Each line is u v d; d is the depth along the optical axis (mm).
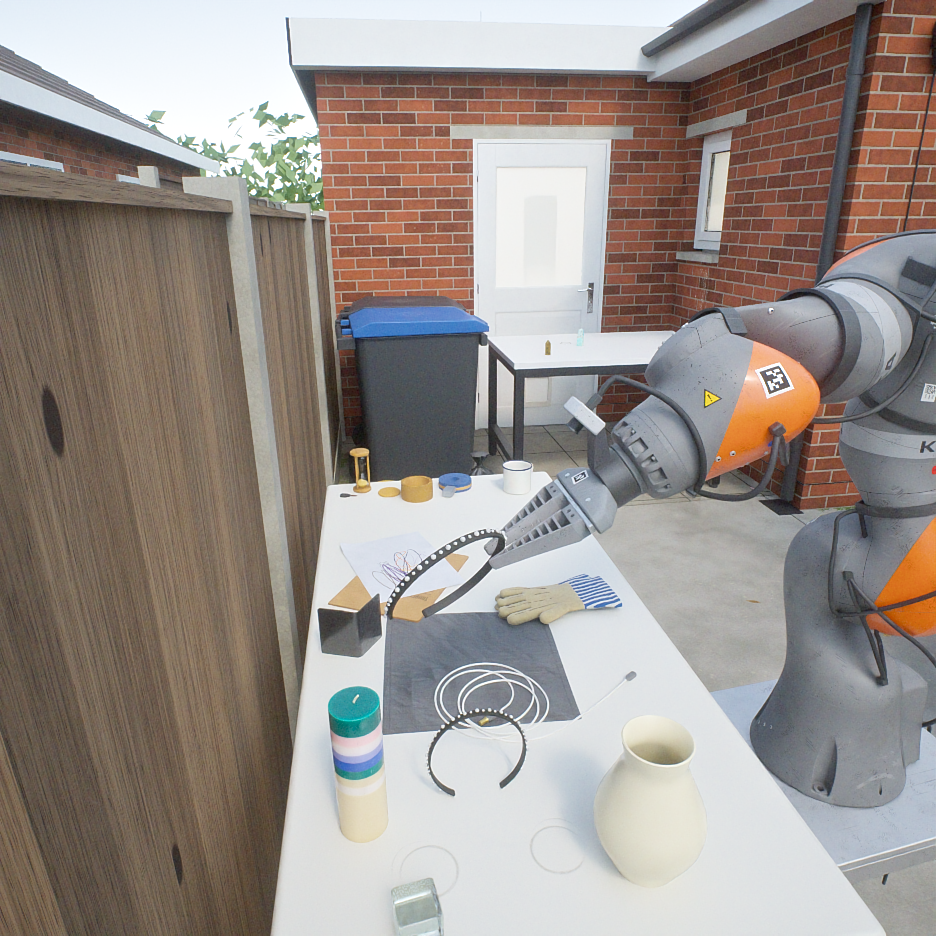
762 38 3388
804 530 1045
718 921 758
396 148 4357
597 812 800
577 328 4947
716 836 864
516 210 4613
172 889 693
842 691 1016
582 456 4485
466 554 1613
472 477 2097
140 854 617
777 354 671
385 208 4472
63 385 519
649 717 807
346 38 3986
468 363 3404
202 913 797
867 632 967
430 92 4273
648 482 689
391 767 984
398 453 3517
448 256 4635
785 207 3562
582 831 875
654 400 700
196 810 803
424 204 4498
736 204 4029
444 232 4578
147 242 745
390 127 4310
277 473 1428
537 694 1131
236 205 1181
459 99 4311
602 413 5197
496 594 1438
